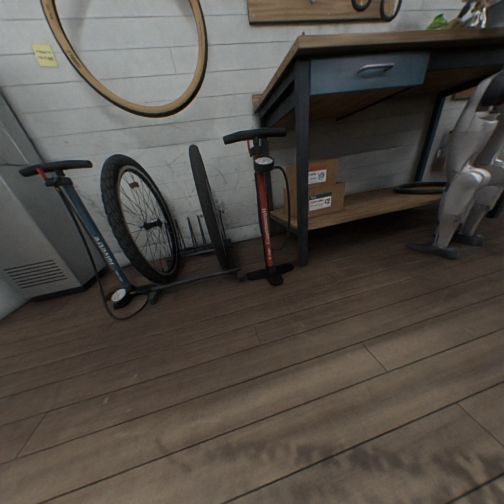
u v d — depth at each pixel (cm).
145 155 103.9
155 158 105.7
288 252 111.0
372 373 44.0
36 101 85.2
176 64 90.8
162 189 113.5
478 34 62.0
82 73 76.9
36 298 98.3
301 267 93.0
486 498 26.8
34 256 87.2
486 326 50.6
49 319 83.4
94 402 47.2
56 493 33.5
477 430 33.0
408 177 152.8
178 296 85.3
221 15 87.1
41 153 93.3
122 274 88.4
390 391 40.2
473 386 38.9
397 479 29.4
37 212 83.6
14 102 83.7
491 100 58.7
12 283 90.1
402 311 59.3
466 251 84.9
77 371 56.3
